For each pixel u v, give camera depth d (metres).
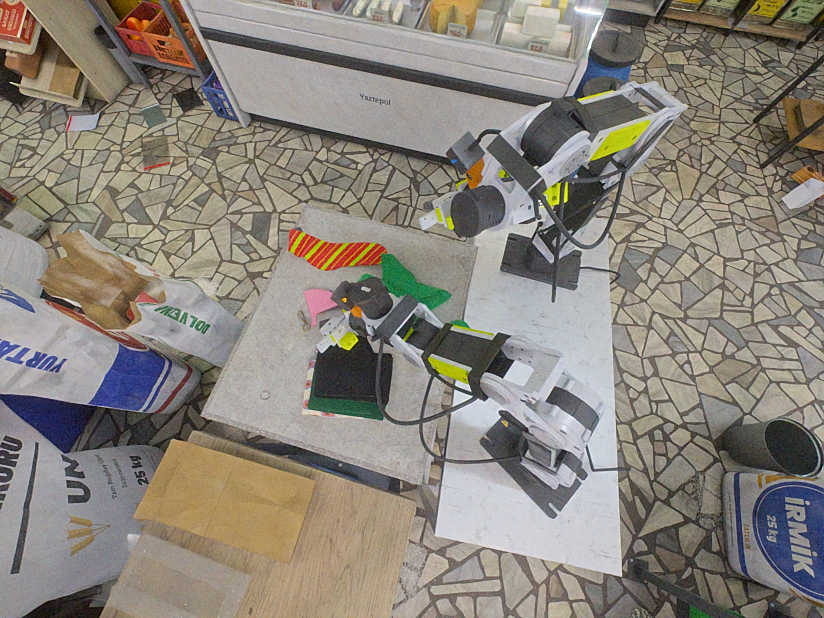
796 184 2.028
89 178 1.959
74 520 0.897
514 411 0.419
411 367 0.737
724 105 2.280
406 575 1.272
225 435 1.447
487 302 0.853
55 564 0.817
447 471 0.706
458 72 1.487
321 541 0.615
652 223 1.903
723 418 1.507
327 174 1.999
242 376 0.724
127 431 1.447
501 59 1.394
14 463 0.904
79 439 1.433
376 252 0.843
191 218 1.866
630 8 2.486
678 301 1.721
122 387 1.142
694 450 1.454
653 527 1.344
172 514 0.603
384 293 0.530
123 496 1.060
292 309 0.784
